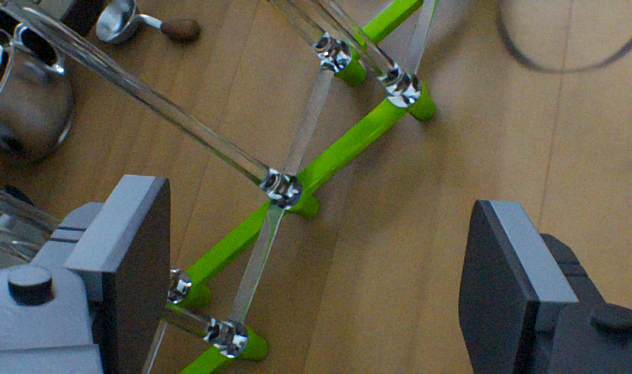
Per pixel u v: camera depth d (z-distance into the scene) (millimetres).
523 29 416
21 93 559
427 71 440
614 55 379
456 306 375
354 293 409
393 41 462
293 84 492
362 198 430
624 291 333
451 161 409
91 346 66
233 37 541
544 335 93
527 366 96
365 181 433
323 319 413
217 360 412
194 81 545
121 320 97
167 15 595
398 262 402
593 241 350
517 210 121
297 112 481
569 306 90
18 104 559
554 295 94
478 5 439
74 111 610
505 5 429
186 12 583
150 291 116
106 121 583
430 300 384
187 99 541
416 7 439
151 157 538
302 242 440
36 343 74
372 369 386
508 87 407
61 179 587
